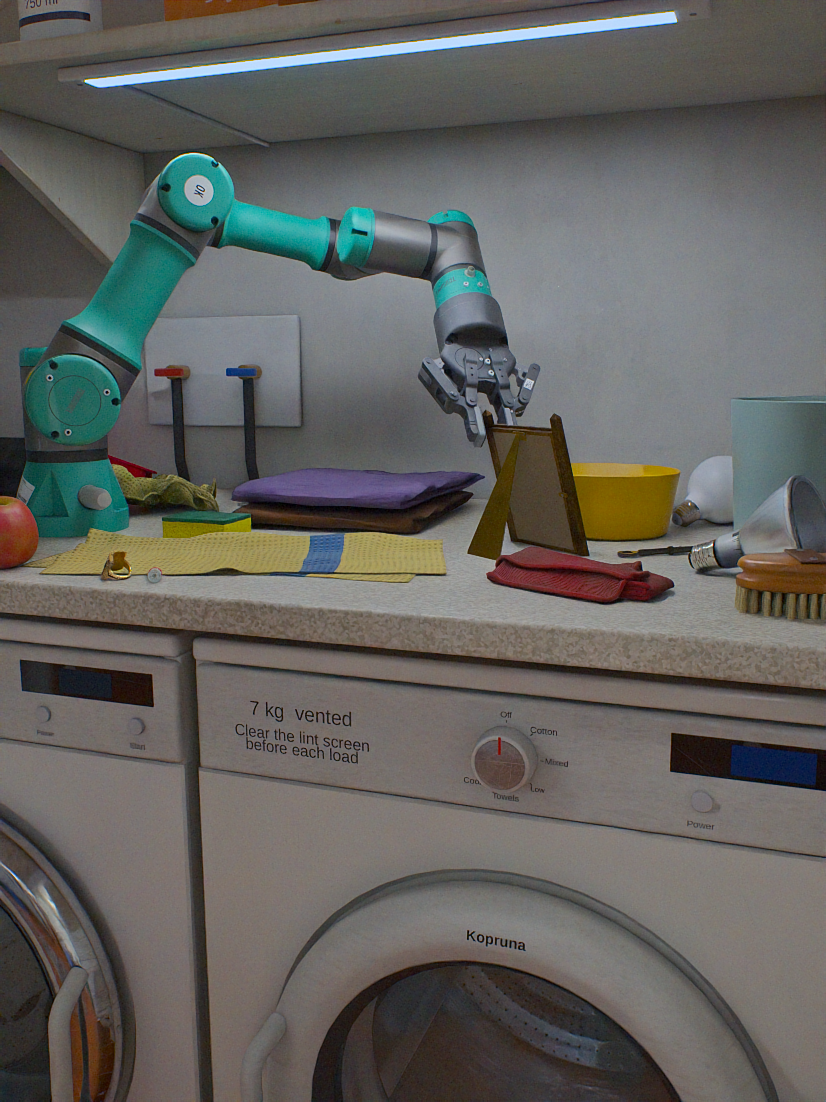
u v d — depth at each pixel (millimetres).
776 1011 811
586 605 814
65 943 999
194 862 996
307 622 822
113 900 1022
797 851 782
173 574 935
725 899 810
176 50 1032
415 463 1477
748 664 710
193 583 904
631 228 1323
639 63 1087
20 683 1011
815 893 785
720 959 820
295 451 1538
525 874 865
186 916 994
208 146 1490
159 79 1080
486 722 850
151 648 954
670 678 809
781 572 766
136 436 1628
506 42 1012
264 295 1513
